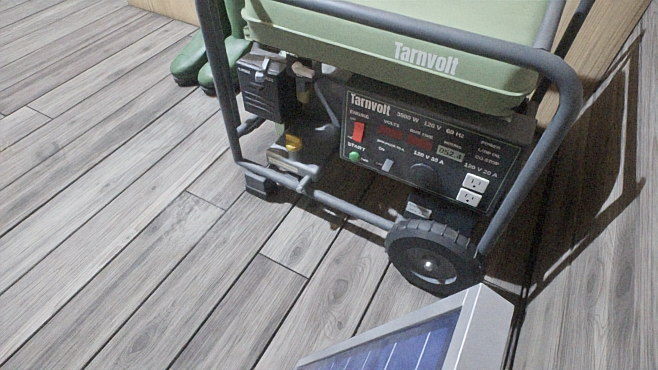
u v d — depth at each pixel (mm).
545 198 1000
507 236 921
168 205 977
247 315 788
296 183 897
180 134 1151
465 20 551
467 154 630
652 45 706
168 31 1560
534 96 923
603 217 600
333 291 825
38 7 1690
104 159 1086
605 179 660
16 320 778
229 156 1092
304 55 673
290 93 823
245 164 942
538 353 625
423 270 794
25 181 1022
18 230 921
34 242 899
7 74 1350
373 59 605
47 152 1096
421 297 818
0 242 898
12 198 983
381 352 378
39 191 999
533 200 995
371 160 756
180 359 731
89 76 1346
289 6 622
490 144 597
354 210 848
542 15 575
